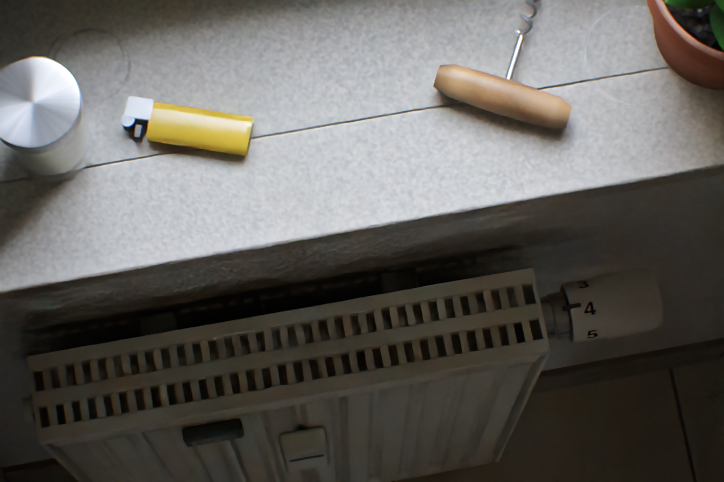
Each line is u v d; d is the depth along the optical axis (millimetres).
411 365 1524
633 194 1510
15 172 1197
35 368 1522
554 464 2259
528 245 1608
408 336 1530
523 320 1535
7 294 1184
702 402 2278
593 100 1211
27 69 1131
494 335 1532
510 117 1197
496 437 1926
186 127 1191
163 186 1195
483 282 1541
